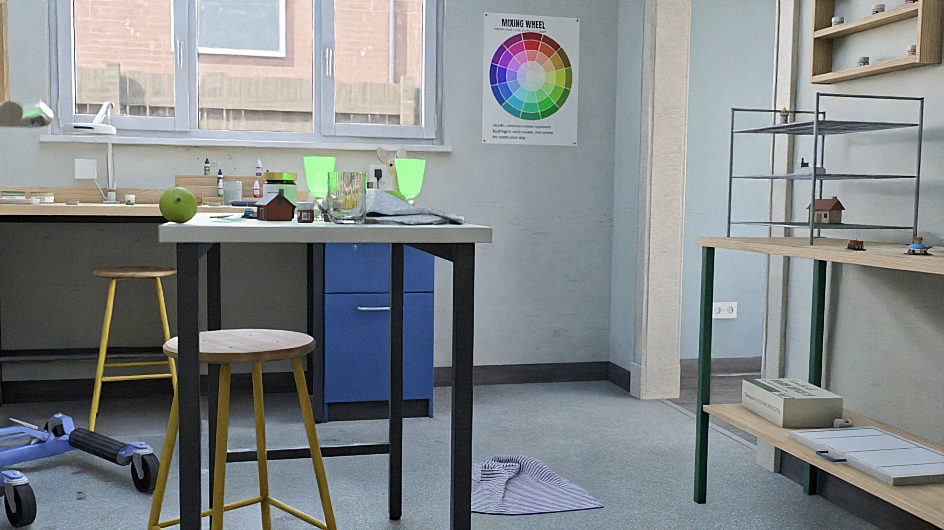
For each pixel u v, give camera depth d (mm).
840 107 2733
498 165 4343
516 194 4376
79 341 3949
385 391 3663
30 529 2451
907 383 2453
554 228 4438
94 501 2678
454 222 1769
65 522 2506
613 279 4506
